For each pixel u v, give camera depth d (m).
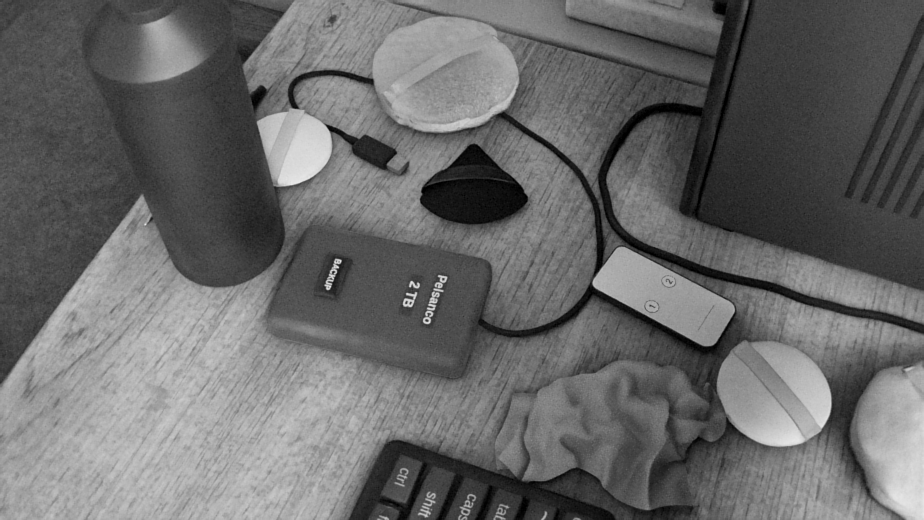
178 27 0.480
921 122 0.508
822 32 0.492
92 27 0.492
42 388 0.583
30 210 1.626
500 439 0.560
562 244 0.642
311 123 0.692
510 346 0.597
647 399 0.553
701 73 0.770
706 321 0.594
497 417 0.569
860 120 0.525
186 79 0.484
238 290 0.624
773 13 0.496
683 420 0.540
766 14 0.498
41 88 1.802
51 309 1.506
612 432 0.535
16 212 1.624
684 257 0.634
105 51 0.480
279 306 0.588
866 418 0.535
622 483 0.539
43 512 0.536
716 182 0.609
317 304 0.588
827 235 0.604
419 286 0.595
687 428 0.540
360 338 0.575
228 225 0.579
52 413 0.573
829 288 0.618
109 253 0.643
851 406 0.569
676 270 0.628
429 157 0.688
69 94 1.790
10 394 0.581
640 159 0.685
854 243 0.600
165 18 0.477
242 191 0.568
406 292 0.593
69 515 0.535
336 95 0.726
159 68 0.477
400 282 0.597
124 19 0.474
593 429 0.537
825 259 0.623
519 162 0.684
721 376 0.571
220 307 0.617
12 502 0.539
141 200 0.670
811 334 0.598
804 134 0.550
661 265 0.619
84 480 0.547
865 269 0.614
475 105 0.679
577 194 0.667
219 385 0.584
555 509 0.510
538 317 0.609
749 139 0.570
